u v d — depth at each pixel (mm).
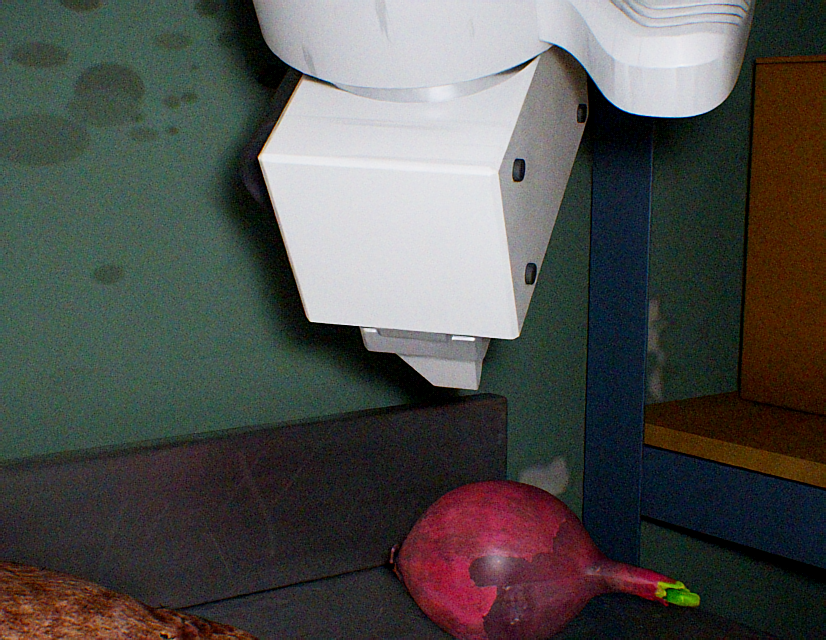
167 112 613
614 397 733
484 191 334
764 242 755
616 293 724
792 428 714
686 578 844
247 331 652
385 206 345
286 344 665
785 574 896
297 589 640
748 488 675
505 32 326
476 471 694
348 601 625
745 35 320
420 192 339
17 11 570
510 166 342
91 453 582
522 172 346
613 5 312
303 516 641
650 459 721
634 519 731
